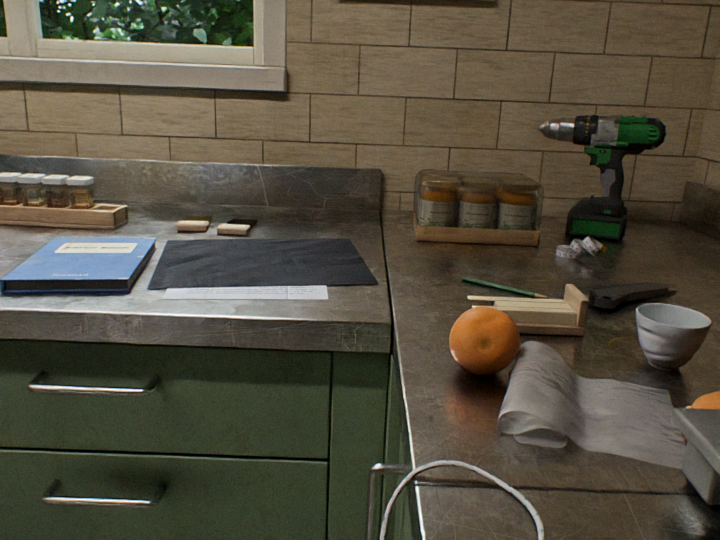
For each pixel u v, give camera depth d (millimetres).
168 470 832
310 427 811
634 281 950
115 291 820
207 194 1372
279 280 884
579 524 420
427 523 416
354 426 810
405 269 965
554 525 419
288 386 794
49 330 758
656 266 1034
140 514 852
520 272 972
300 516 851
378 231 1195
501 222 1138
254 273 911
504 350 598
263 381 793
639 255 1097
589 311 817
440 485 457
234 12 2500
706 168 1318
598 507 438
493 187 1114
